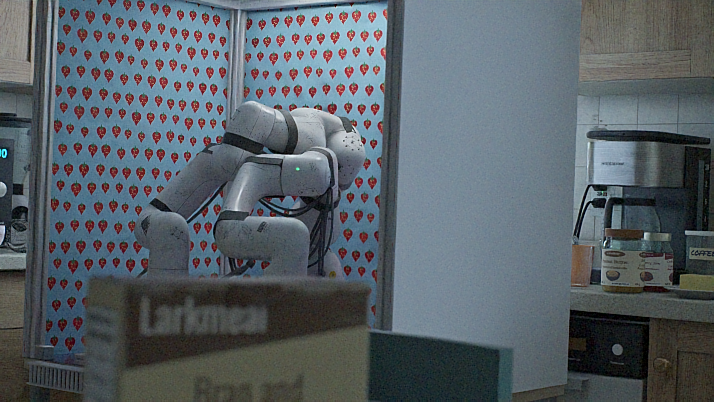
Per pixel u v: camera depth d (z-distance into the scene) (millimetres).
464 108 2274
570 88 2575
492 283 2363
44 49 2671
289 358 867
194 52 3049
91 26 2801
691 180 2980
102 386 830
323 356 881
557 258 2552
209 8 3084
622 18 2952
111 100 2851
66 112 2753
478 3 2300
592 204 3278
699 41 2826
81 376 2531
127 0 2880
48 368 2592
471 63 2287
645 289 2712
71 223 2772
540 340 2508
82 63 2784
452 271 2258
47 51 2672
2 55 3605
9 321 3301
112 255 2866
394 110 2131
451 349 1435
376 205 2895
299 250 2344
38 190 2670
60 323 2756
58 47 2732
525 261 2455
